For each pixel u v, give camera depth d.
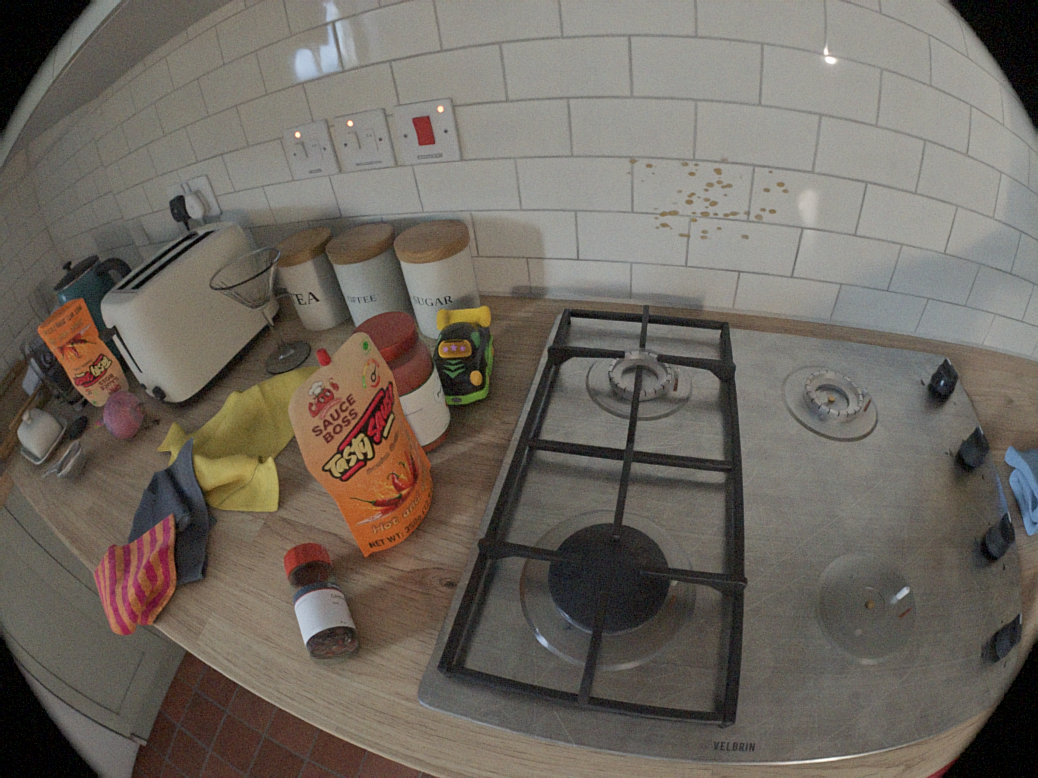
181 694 1.020
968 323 0.497
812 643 0.292
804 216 0.502
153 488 0.484
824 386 0.487
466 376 0.516
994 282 0.436
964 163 0.361
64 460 0.519
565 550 0.368
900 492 0.370
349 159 0.606
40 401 0.671
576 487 0.438
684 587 0.347
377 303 0.642
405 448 0.399
